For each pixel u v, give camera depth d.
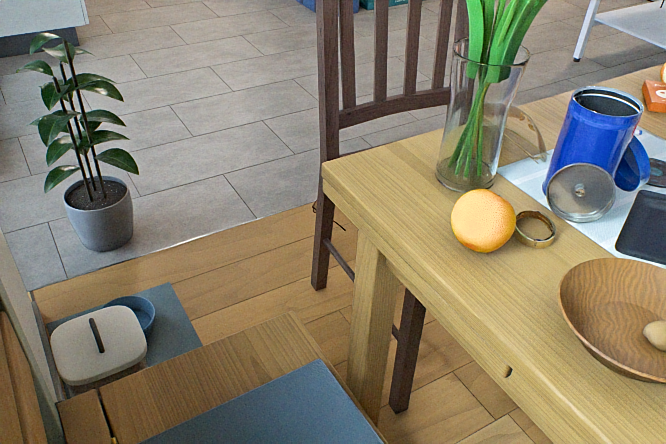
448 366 1.523
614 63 3.081
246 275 1.757
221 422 0.819
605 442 0.536
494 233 0.680
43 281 1.709
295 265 1.799
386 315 1.012
